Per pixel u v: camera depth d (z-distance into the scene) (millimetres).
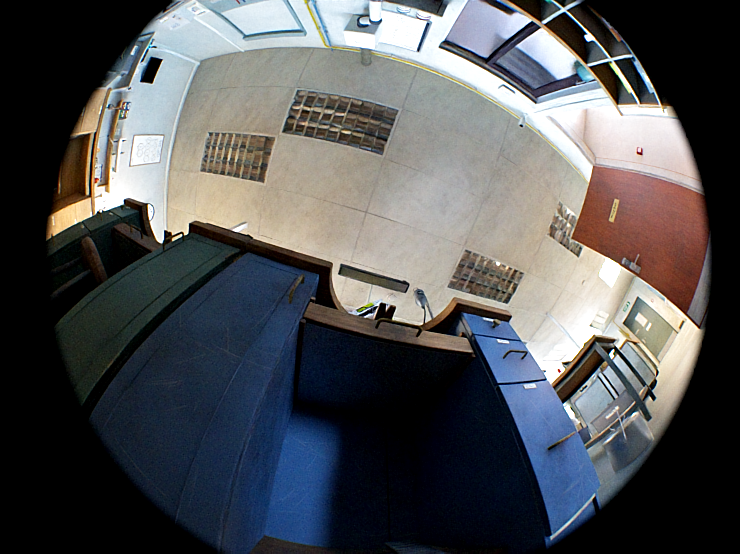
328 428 612
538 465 173
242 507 90
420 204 2116
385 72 1510
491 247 2313
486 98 1579
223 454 126
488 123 1714
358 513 301
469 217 2169
